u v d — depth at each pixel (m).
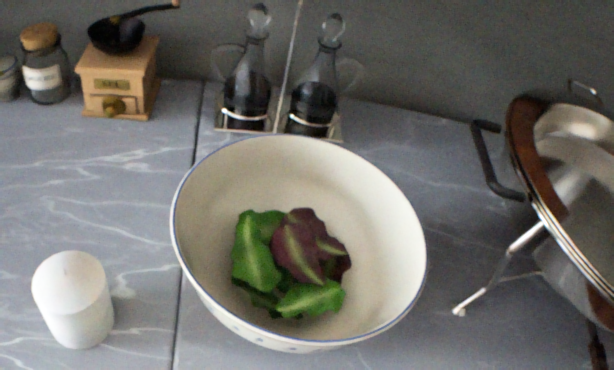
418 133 0.666
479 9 0.522
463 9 0.529
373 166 0.484
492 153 0.667
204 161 0.472
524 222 0.433
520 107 0.439
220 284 0.511
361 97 0.715
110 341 0.513
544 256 0.421
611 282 0.355
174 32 0.632
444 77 0.648
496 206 0.622
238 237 0.503
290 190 0.543
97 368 0.501
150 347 0.512
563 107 0.461
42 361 0.501
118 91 0.599
